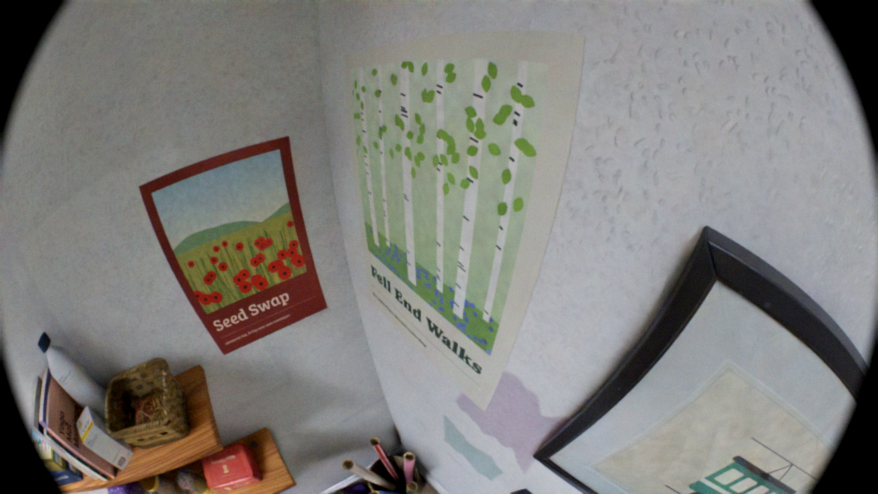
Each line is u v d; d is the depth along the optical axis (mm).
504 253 219
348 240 519
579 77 120
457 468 646
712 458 88
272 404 583
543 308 210
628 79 102
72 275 159
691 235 105
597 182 141
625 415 152
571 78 124
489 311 261
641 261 135
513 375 273
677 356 113
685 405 112
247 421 541
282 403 607
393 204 326
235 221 375
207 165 307
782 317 52
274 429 622
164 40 168
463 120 197
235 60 264
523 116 159
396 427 1119
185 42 194
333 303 595
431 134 230
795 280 53
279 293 487
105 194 191
